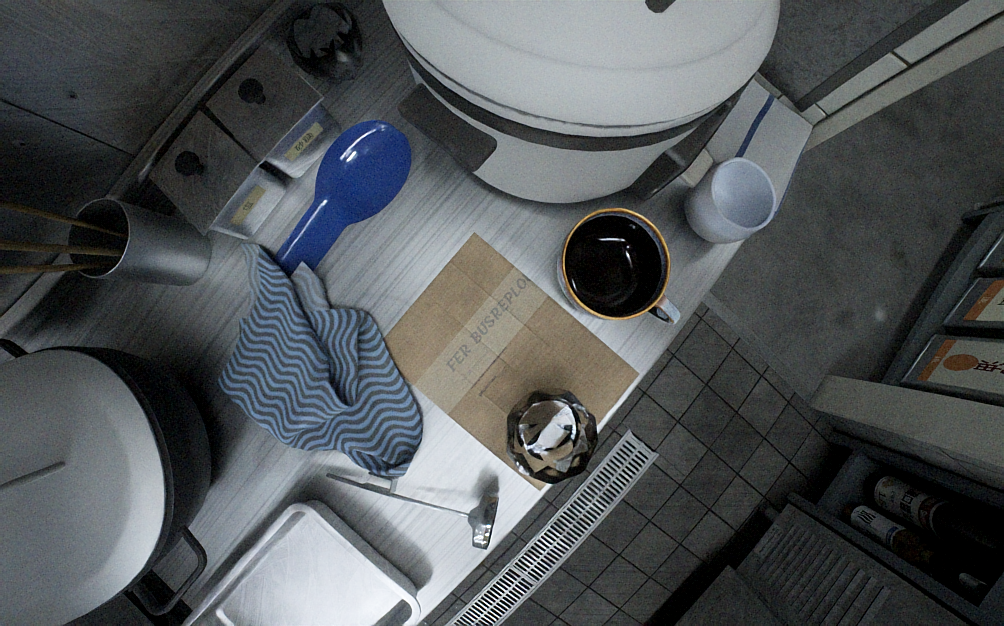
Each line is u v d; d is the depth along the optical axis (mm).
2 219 294
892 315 1207
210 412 410
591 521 1171
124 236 350
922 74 302
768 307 1213
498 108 226
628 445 1182
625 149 254
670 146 291
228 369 409
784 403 1188
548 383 408
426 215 427
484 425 404
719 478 1169
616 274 406
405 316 414
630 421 1188
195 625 361
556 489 1172
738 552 1147
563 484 1173
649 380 1198
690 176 357
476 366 409
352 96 439
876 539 896
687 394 1194
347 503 402
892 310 1209
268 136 355
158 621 442
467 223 426
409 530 400
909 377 1067
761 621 811
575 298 346
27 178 289
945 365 998
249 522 400
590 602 1138
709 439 1180
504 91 213
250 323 415
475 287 416
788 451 1173
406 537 399
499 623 1133
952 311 1099
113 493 283
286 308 404
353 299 420
